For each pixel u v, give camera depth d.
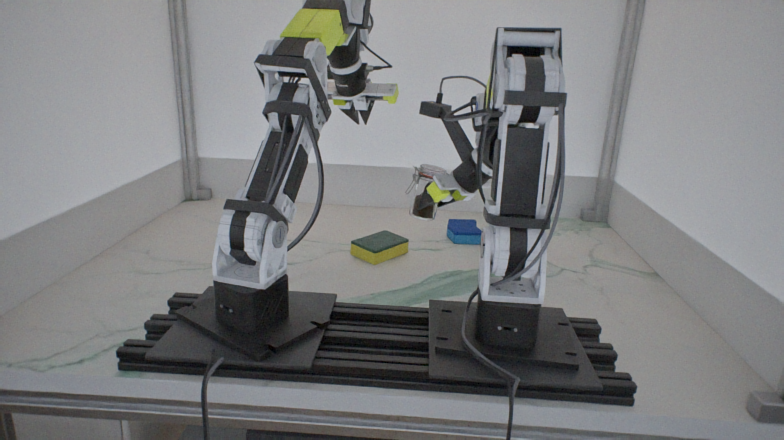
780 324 0.721
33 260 0.895
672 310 0.937
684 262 0.983
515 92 0.641
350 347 0.761
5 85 0.817
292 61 0.750
